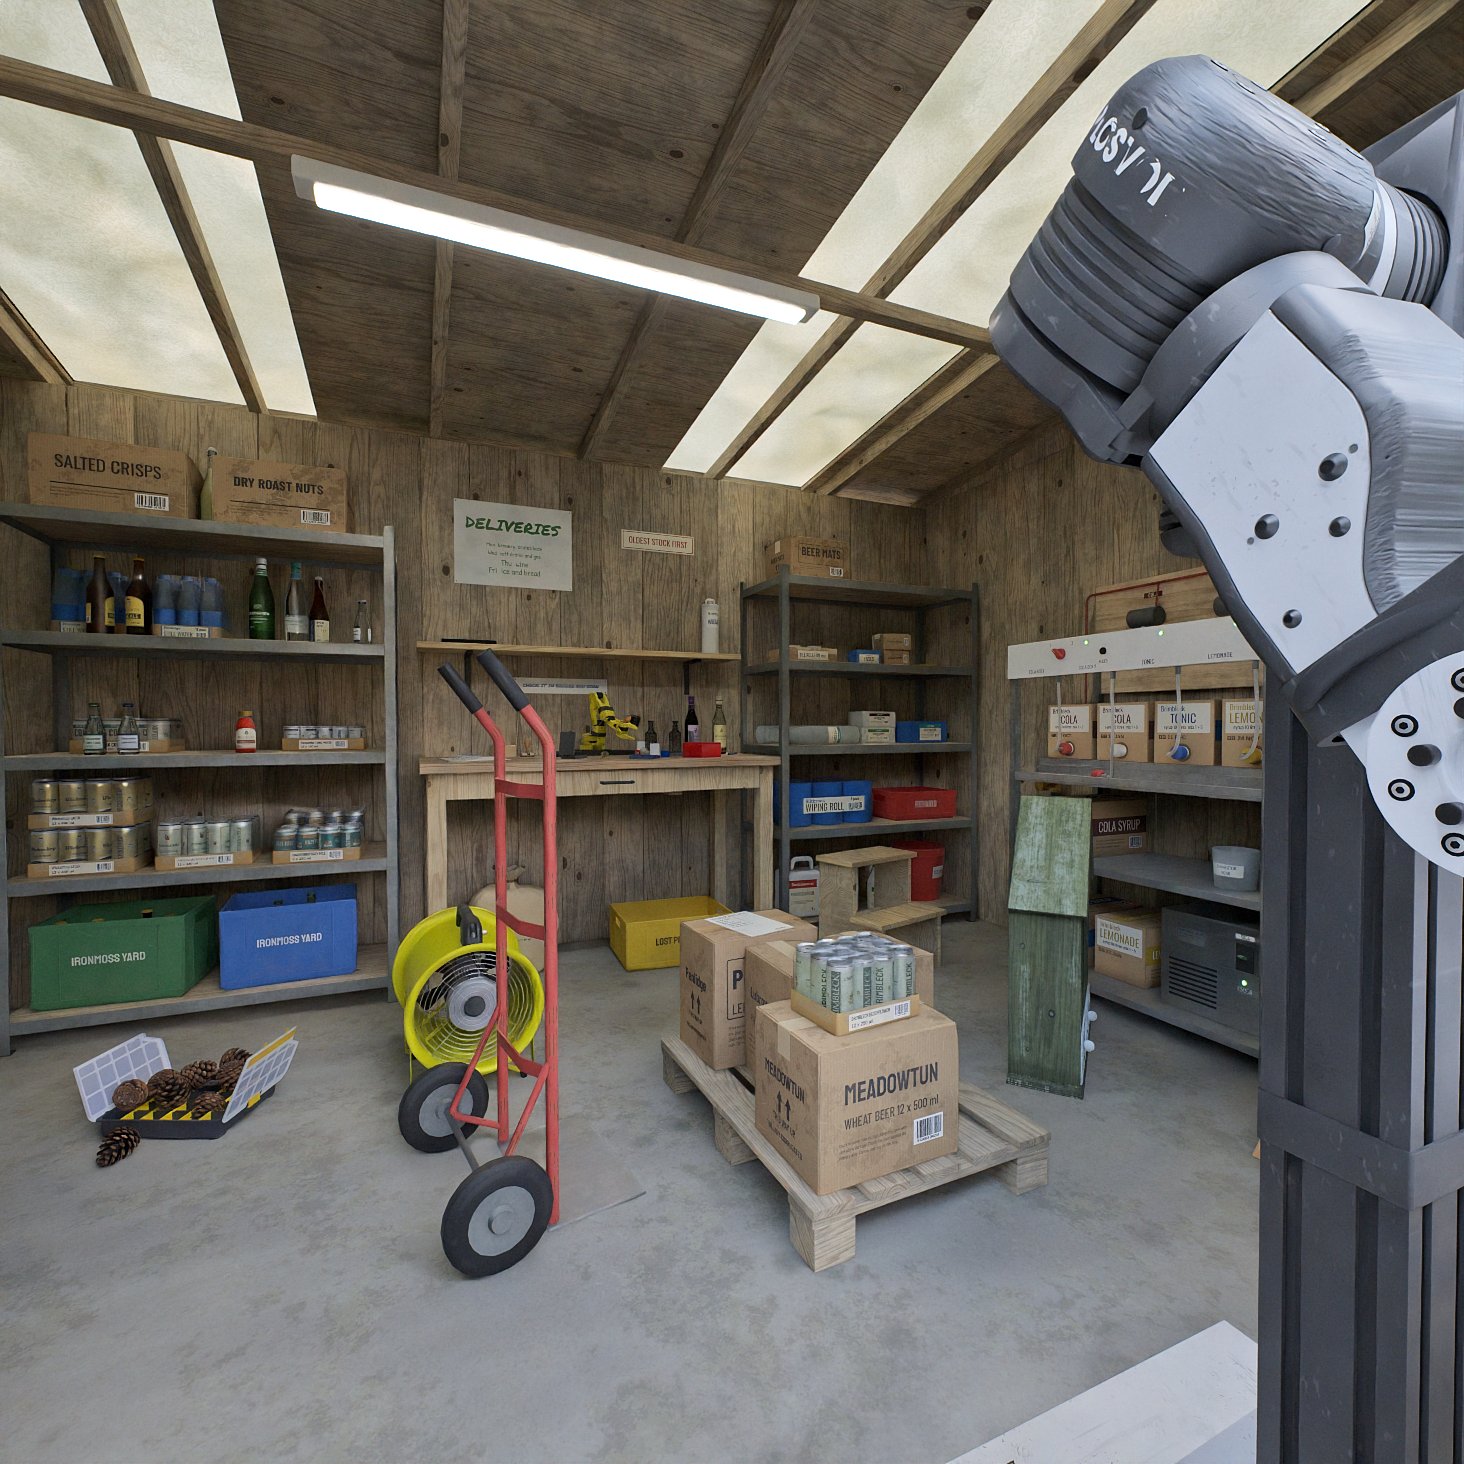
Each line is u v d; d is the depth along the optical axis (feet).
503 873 5.553
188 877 7.676
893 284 7.403
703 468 12.011
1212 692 8.527
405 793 9.889
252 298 7.630
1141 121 0.768
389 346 8.394
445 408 9.737
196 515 8.242
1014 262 7.613
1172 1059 7.021
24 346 7.872
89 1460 3.203
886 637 11.569
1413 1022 1.023
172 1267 4.344
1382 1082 1.053
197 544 8.562
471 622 10.189
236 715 9.103
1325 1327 1.122
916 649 13.166
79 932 7.477
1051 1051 6.460
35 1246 4.521
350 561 9.460
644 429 10.521
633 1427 3.349
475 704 5.406
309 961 8.299
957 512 12.503
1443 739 0.582
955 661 12.582
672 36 5.136
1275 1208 1.186
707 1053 6.097
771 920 6.598
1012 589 11.367
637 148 6.002
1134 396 0.860
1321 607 0.682
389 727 8.415
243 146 4.920
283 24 4.944
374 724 9.724
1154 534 9.178
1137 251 0.815
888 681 13.006
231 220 6.628
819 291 6.671
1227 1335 2.017
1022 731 11.206
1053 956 6.439
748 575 11.875
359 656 9.439
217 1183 5.141
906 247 7.066
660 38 5.146
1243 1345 1.984
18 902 8.299
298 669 9.363
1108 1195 4.995
